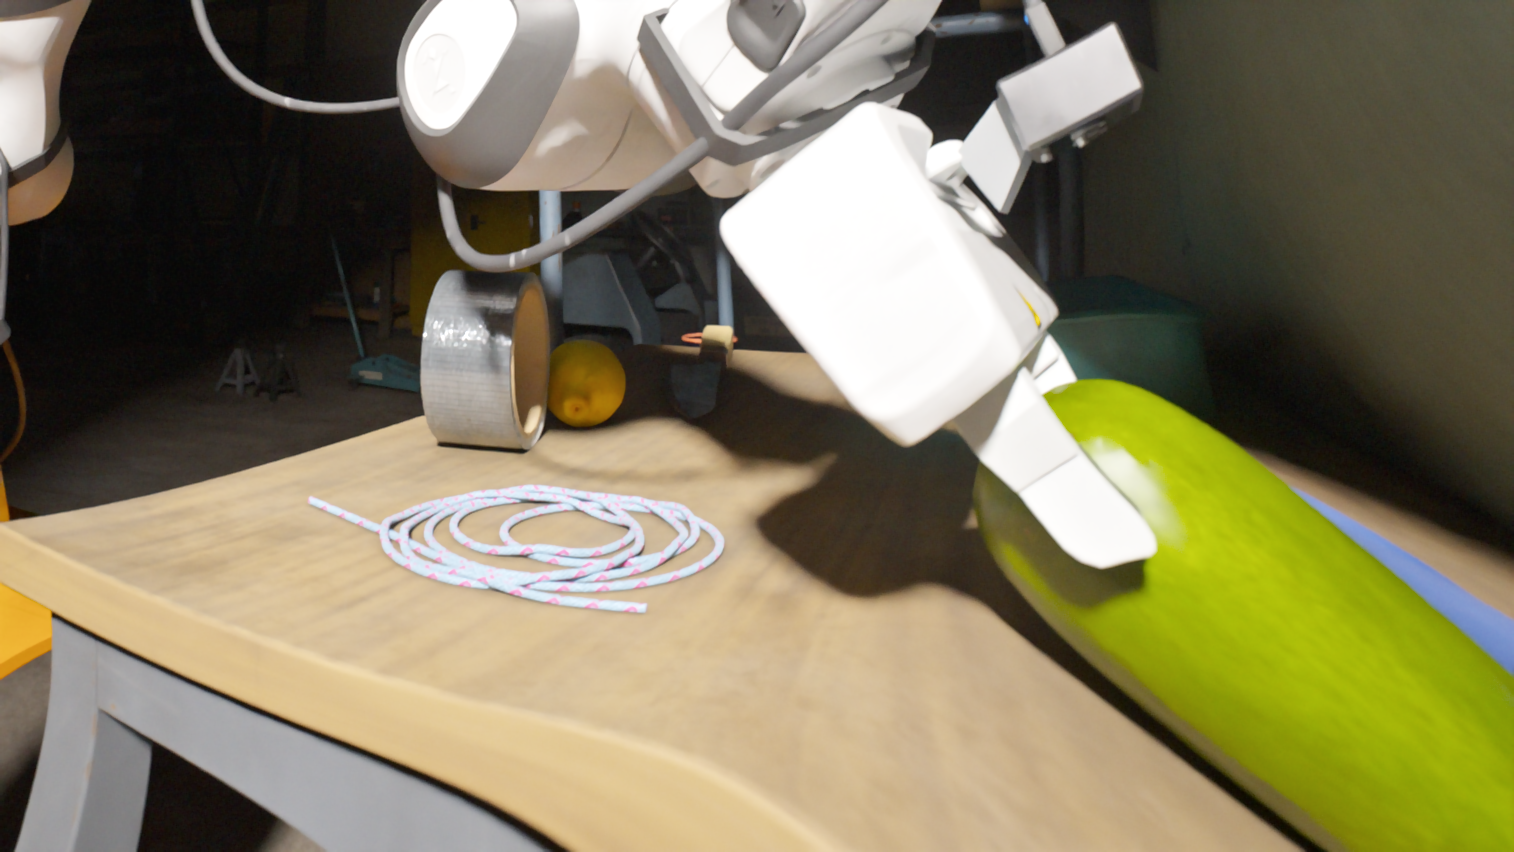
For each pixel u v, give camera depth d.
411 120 0.377
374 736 0.217
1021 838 0.175
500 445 0.476
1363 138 0.367
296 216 8.949
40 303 6.629
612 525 0.358
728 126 0.268
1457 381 0.388
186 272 9.590
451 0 0.362
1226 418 0.457
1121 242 0.923
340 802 0.234
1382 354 0.414
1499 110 0.318
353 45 9.006
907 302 0.187
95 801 0.291
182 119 8.250
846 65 0.281
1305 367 0.474
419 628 0.257
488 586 0.290
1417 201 0.357
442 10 0.366
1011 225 3.261
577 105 0.351
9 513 0.775
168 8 10.613
